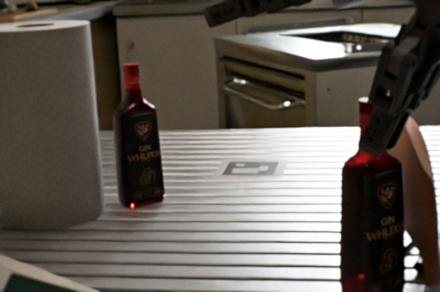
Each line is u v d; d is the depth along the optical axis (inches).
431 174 26.02
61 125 35.12
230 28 100.70
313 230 34.28
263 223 35.43
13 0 103.85
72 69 35.02
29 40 33.92
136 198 38.06
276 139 51.25
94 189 36.97
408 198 26.92
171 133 54.66
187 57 102.50
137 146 37.69
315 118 67.84
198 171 44.53
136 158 37.75
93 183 36.87
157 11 100.82
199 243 33.35
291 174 43.20
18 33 33.84
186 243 33.43
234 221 36.11
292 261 30.91
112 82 109.50
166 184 42.29
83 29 35.44
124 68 37.35
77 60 35.20
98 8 98.96
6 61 34.29
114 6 101.57
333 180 41.59
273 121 76.64
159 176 38.63
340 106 68.19
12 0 103.77
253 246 32.71
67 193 35.87
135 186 37.93
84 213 36.58
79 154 35.92
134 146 37.60
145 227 35.67
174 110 104.53
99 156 37.48
